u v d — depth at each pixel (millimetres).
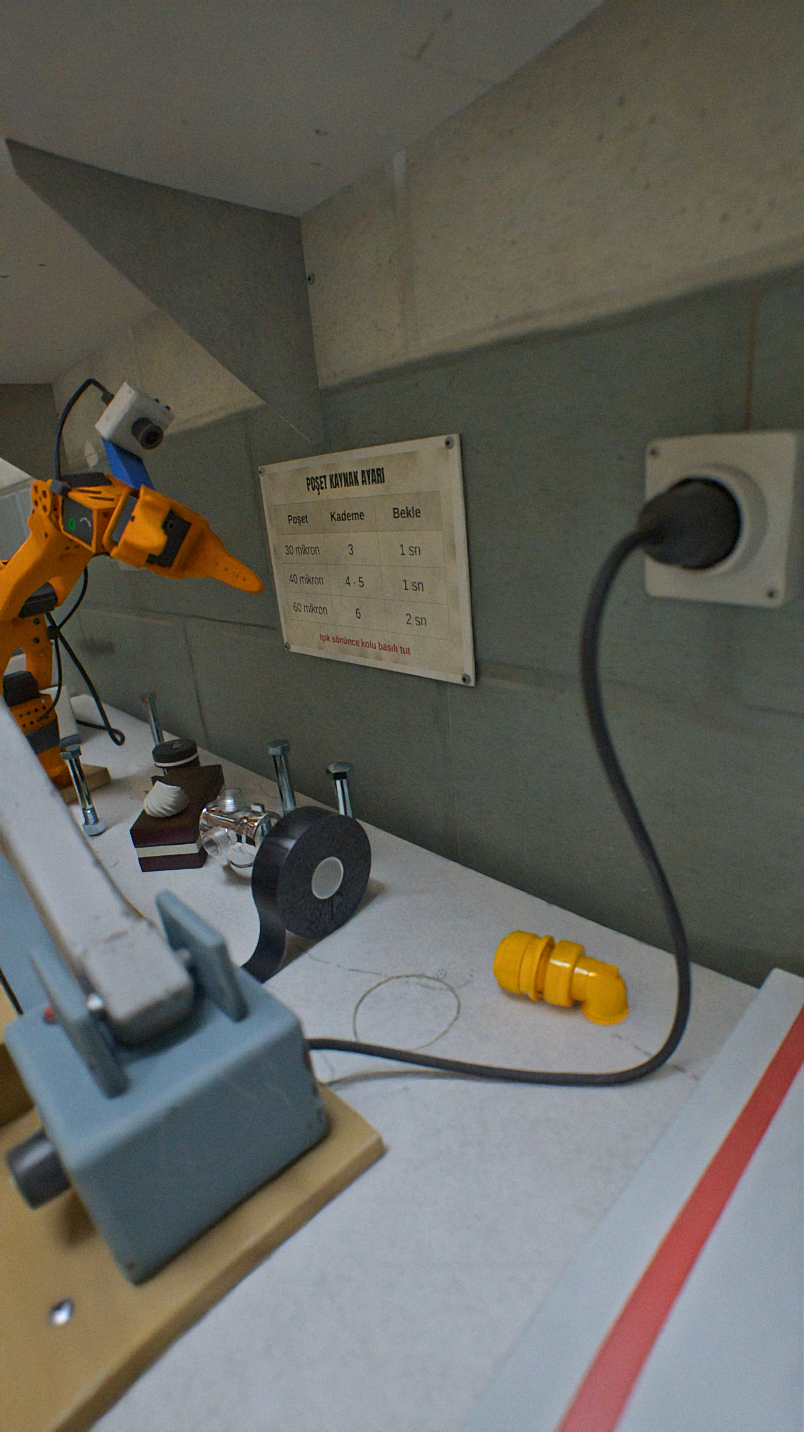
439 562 430
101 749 811
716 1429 169
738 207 249
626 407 312
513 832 473
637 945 394
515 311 334
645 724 367
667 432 302
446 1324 213
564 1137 278
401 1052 312
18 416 792
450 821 524
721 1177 229
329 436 471
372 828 565
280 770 533
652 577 304
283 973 401
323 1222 251
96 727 859
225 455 575
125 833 592
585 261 299
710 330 273
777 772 320
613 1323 190
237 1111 231
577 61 273
